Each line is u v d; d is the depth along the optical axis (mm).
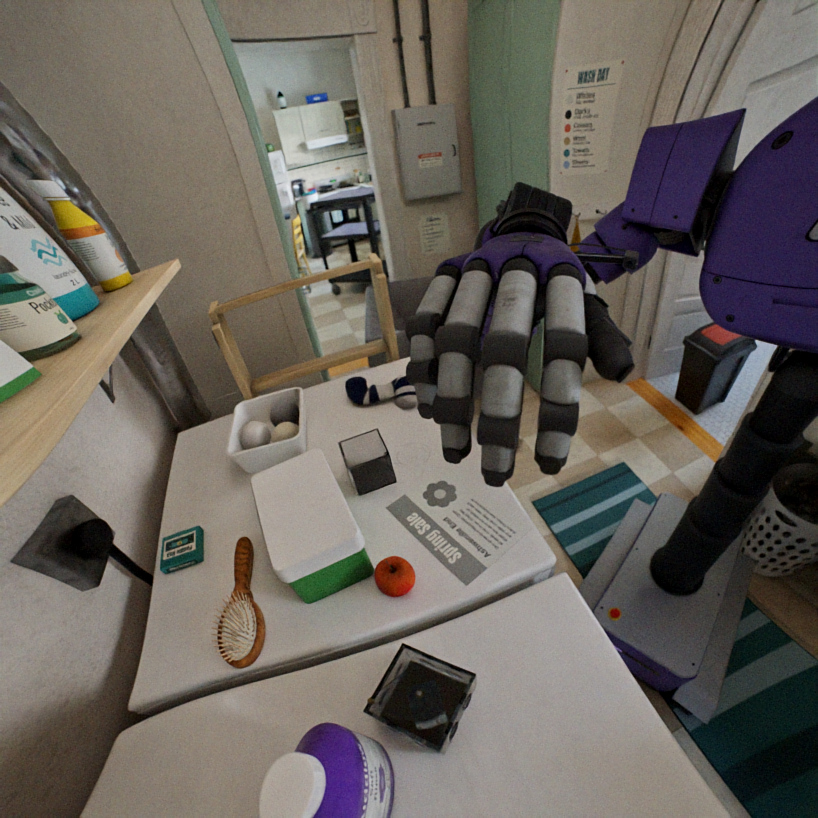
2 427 280
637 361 2340
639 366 2361
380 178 2106
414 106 1901
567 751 382
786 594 1297
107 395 756
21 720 433
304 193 5108
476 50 1633
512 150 1697
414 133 1926
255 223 969
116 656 554
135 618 625
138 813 391
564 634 492
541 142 1469
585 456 2014
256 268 1051
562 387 248
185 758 415
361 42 1642
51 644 471
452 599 558
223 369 1204
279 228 1012
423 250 2519
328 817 239
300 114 4532
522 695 439
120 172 782
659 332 2182
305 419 892
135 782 408
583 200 1668
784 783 971
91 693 501
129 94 725
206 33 709
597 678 438
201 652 515
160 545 678
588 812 344
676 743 374
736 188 497
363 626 539
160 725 443
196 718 445
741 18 1295
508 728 410
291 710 449
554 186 1579
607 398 2338
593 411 2265
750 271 538
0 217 444
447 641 510
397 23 1630
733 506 835
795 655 1155
